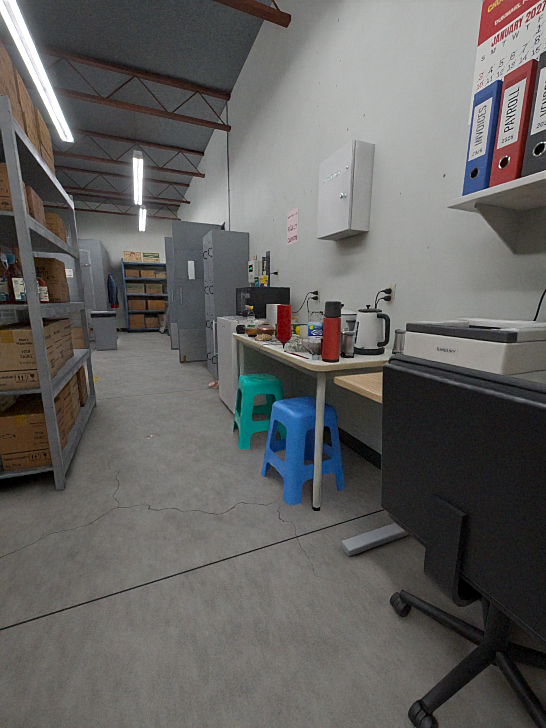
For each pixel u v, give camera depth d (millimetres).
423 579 1193
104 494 1689
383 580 1187
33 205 1759
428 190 1498
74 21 3049
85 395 2799
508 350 871
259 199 3464
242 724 782
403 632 1002
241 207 4049
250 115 3523
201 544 1353
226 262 3807
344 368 1395
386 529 1394
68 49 3394
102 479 1828
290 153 2730
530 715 743
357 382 1111
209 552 1310
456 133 1350
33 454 1704
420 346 1124
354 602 1100
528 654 842
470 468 589
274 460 1754
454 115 1352
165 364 4993
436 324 1166
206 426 2596
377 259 1847
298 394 2939
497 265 1237
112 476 1860
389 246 1753
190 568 1232
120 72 3676
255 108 3375
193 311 4929
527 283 1147
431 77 1439
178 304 4822
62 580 1175
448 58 1358
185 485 1777
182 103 3950
